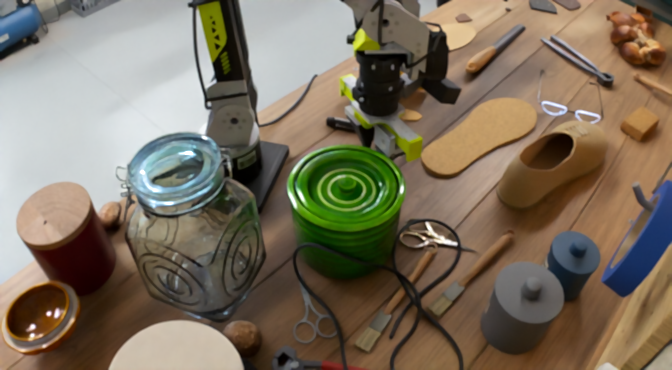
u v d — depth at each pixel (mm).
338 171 687
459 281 682
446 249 729
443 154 854
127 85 2567
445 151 859
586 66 1055
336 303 669
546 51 1116
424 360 611
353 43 667
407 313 658
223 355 447
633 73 1074
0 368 577
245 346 595
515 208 777
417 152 695
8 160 2178
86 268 633
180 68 2664
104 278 671
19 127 2348
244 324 612
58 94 2534
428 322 648
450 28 1165
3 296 656
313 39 2856
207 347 452
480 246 733
